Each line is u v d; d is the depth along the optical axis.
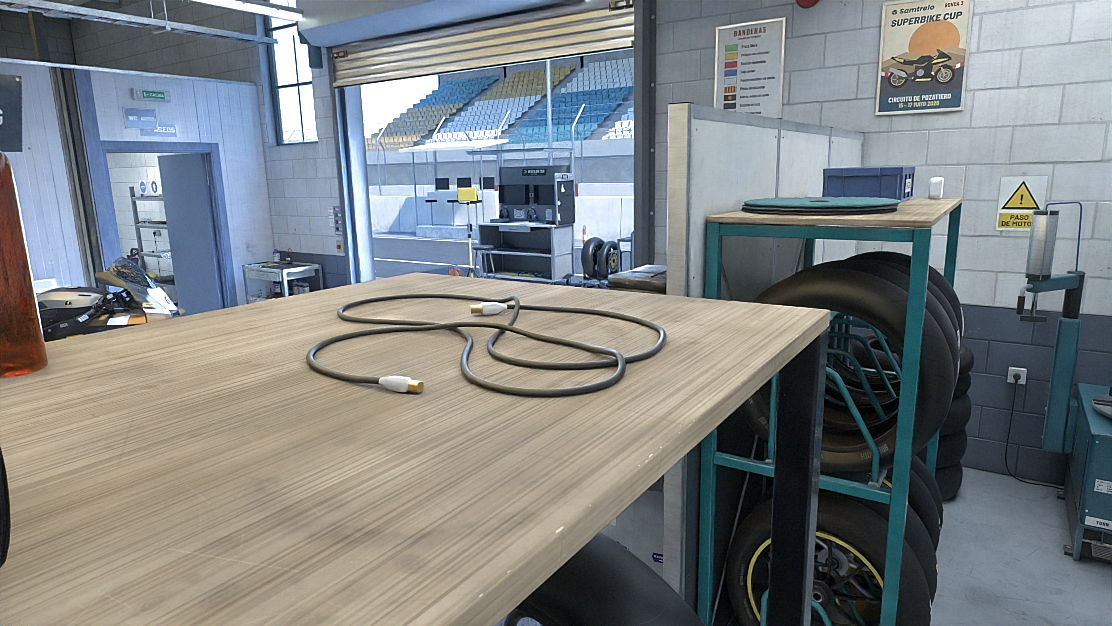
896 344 1.850
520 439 0.375
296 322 0.689
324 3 5.846
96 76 6.016
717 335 0.595
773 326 0.623
